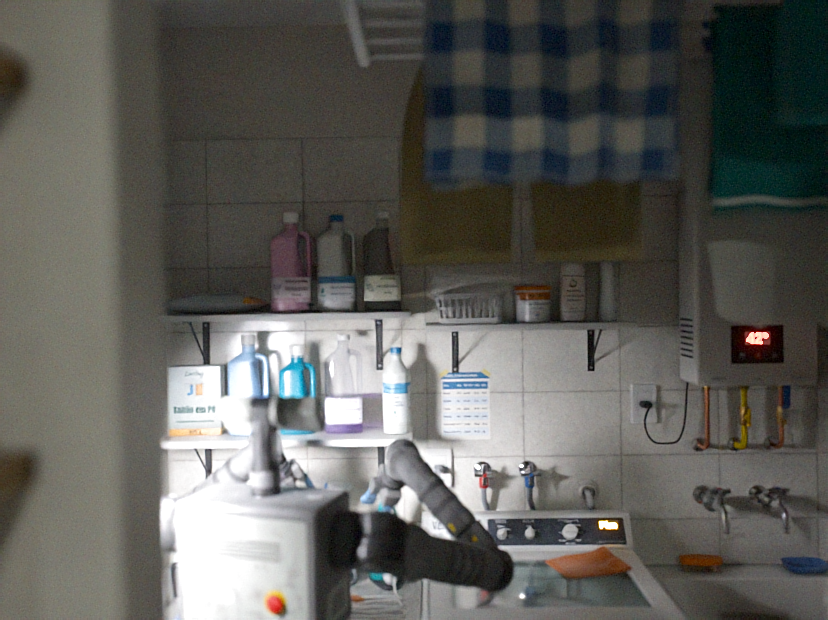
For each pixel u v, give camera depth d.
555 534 2.263
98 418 0.587
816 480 2.373
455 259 1.560
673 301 2.373
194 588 1.536
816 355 2.207
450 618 1.758
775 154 1.348
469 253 1.555
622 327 2.177
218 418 2.282
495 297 2.211
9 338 0.599
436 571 1.580
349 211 2.386
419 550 1.531
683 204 2.295
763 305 1.545
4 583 0.602
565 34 1.174
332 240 2.248
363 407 2.393
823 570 2.278
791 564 2.350
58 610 0.589
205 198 2.392
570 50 1.175
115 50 0.596
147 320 0.654
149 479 0.653
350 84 2.388
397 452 1.854
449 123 1.167
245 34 2.391
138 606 0.625
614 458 2.383
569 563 2.101
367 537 1.493
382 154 2.382
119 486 0.590
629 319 2.376
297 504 1.505
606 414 2.381
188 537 1.538
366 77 2.387
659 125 1.166
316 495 1.570
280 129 2.394
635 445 2.381
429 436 2.391
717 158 1.350
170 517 1.636
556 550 2.239
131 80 0.627
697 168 1.552
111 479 0.587
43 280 0.586
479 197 1.557
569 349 2.380
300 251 2.390
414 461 1.853
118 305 0.593
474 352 2.385
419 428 2.391
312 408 1.582
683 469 2.380
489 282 2.382
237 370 2.260
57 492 0.588
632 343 2.377
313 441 2.176
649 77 1.162
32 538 0.601
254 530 1.494
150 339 0.661
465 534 1.785
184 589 1.543
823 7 1.174
